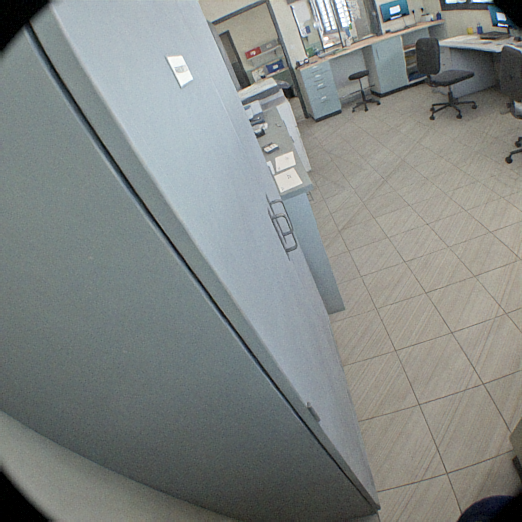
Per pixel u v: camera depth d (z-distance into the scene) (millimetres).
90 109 170
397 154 3102
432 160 2755
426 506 971
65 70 154
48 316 271
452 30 4004
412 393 1318
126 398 368
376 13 4467
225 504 740
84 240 223
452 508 927
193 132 330
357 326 1711
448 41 3428
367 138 3721
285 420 427
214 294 268
